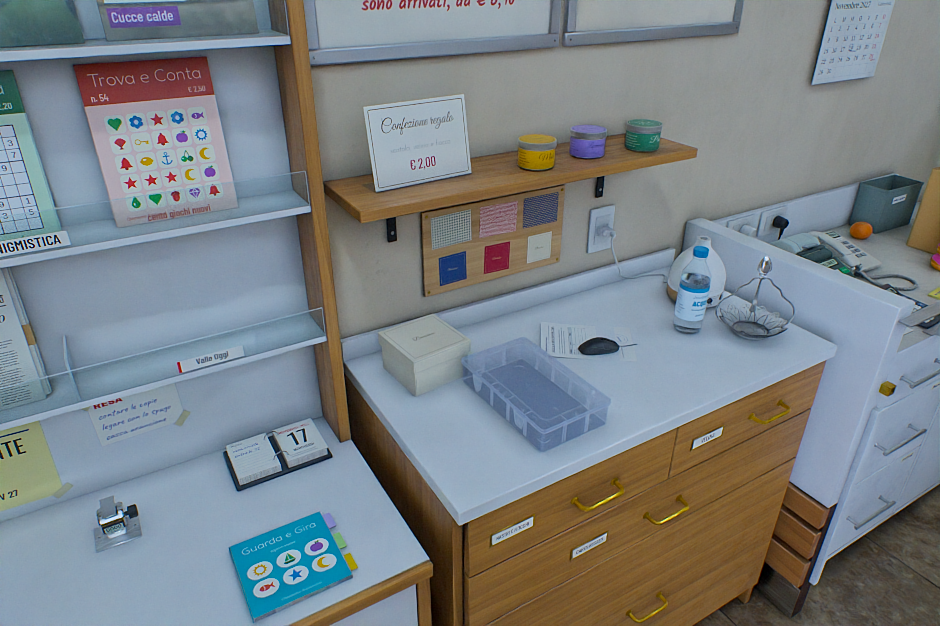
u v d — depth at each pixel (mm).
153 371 1134
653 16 1472
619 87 1516
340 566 1078
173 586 1054
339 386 1299
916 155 2349
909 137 2273
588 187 1595
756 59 1714
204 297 1192
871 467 1801
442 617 1244
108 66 966
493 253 1514
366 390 1324
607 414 1257
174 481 1263
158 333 1176
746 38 1663
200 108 1040
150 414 1231
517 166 1325
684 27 1524
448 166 1248
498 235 1500
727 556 1662
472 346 1473
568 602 1339
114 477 1247
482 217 1455
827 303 1526
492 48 1292
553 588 1289
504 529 1117
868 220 2188
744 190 1918
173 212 1056
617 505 1282
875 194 2148
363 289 1385
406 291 1445
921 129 2292
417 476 1168
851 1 1786
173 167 1041
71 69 949
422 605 1149
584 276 1692
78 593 1042
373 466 1410
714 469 1427
